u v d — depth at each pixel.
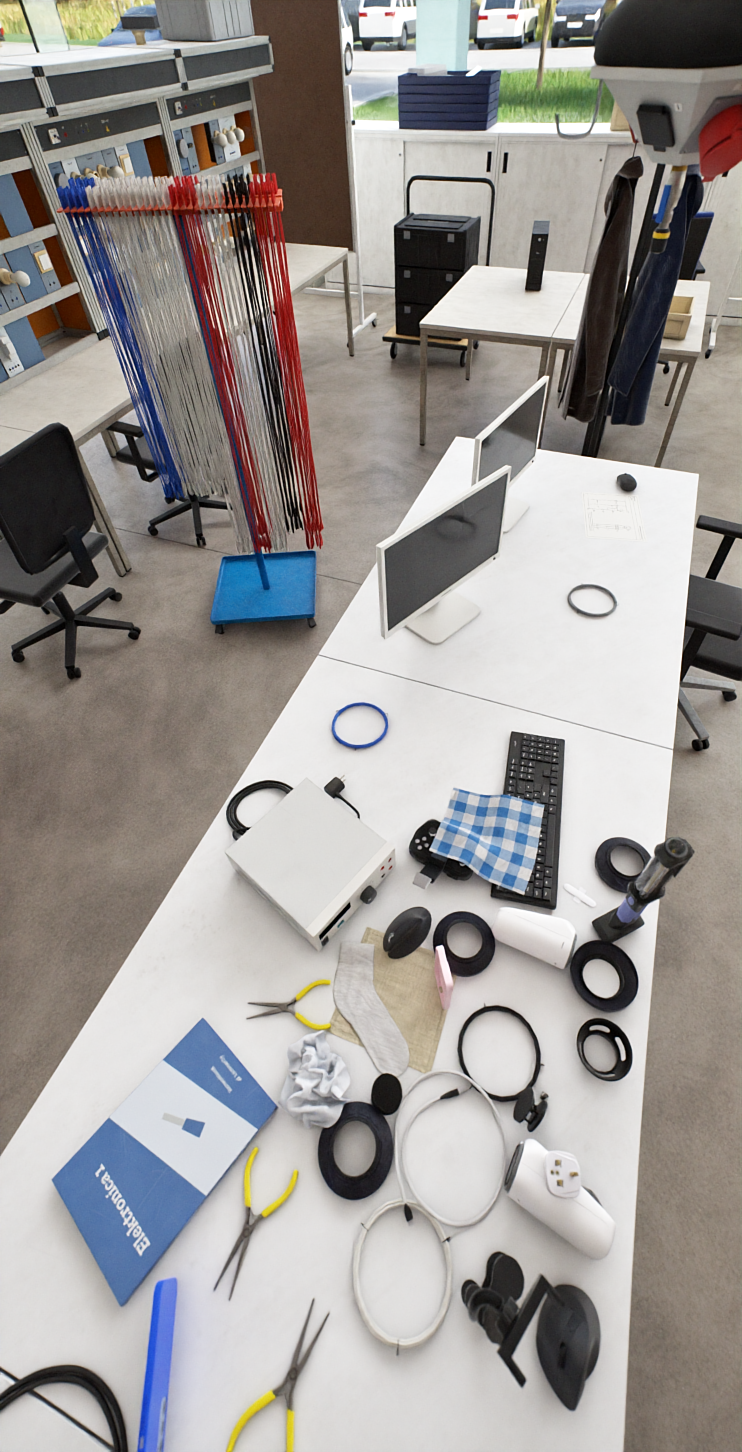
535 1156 0.935
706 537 3.331
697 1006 1.807
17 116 2.612
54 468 2.283
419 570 1.608
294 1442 0.819
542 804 1.394
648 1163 1.574
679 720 2.508
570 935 1.150
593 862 1.324
